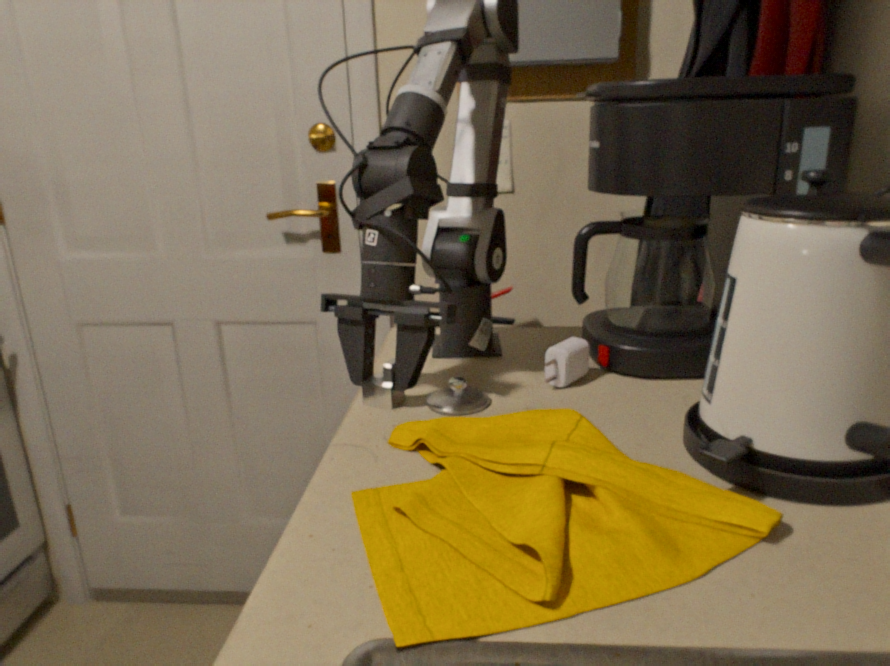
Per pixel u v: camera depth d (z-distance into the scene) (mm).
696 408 654
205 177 1473
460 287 848
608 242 1442
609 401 727
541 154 1396
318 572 466
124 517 1761
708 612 418
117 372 1626
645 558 457
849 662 372
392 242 691
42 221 1519
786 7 910
